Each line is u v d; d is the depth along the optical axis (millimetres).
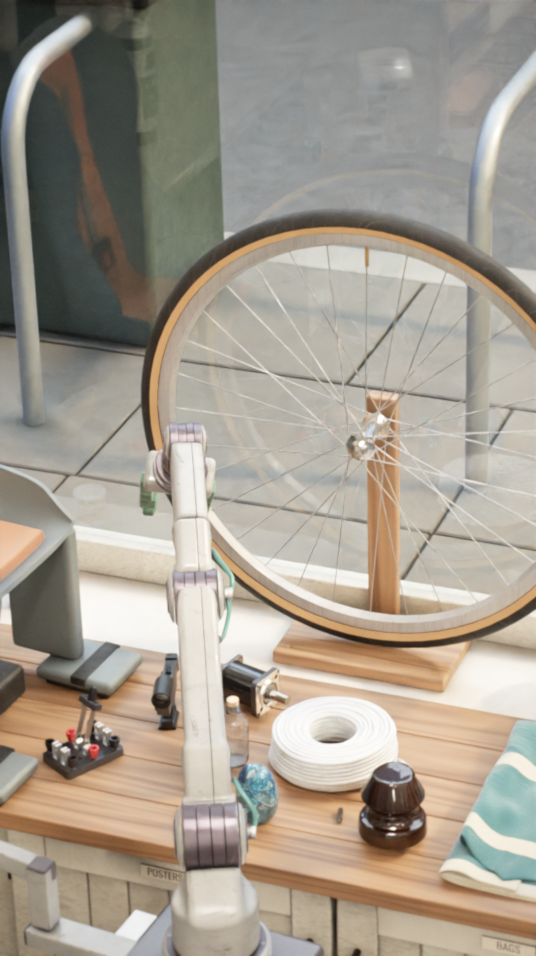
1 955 3663
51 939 3008
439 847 3392
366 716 3562
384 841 3361
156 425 3725
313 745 3506
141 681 3755
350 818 3452
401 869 3353
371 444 3587
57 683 3745
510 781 3460
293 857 3380
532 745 3526
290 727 3541
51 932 3018
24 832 3488
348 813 3462
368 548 3777
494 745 3592
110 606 3941
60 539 3627
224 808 2925
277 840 3413
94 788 3526
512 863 3334
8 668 3702
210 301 3612
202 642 3011
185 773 2942
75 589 3697
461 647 3780
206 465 3306
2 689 3667
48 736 3637
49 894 2994
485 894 3303
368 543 3773
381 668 3736
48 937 3010
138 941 2999
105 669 3726
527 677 3742
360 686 3732
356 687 3730
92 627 3889
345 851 3389
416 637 3738
